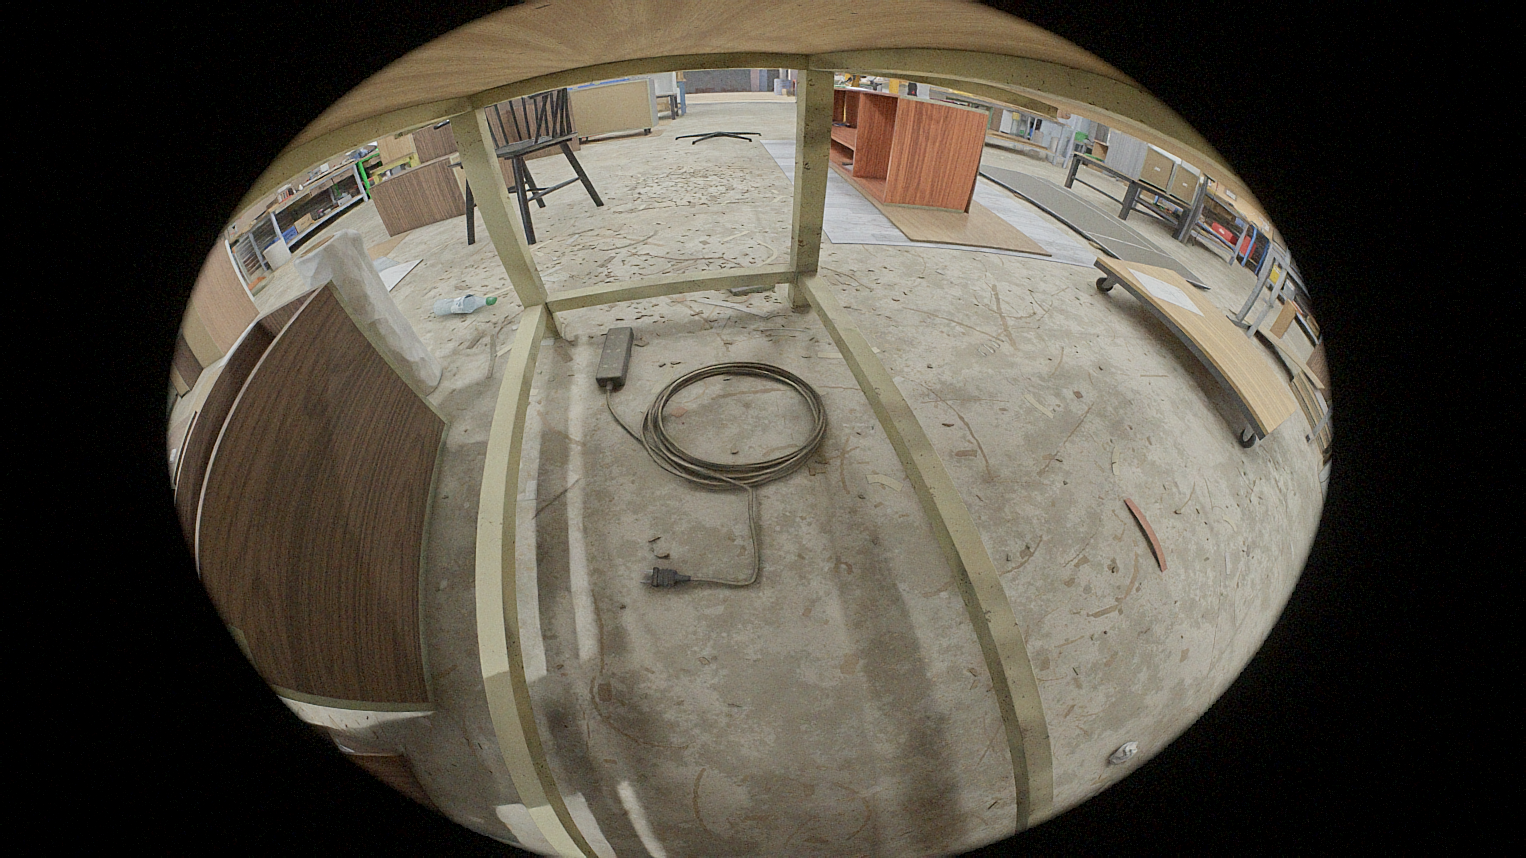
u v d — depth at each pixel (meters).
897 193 1.416
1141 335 0.978
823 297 0.821
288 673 0.161
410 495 0.580
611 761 0.374
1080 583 0.527
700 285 0.889
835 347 0.890
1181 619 0.433
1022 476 0.671
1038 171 2.772
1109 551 0.558
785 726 0.422
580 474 0.689
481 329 0.978
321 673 0.220
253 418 0.263
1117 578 0.521
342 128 0.144
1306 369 0.751
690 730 0.418
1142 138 0.337
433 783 0.261
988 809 0.262
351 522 0.417
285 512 0.294
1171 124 0.071
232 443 0.222
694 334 0.924
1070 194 2.105
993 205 1.662
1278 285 0.718
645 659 0.489
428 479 0.646
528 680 0.453
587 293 0.853
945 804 0.293
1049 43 0.066
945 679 0.453
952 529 0.494
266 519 0.257
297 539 0.301
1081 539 0.580
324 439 0.398
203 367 1.123
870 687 0.456
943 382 0.822
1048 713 0.383
